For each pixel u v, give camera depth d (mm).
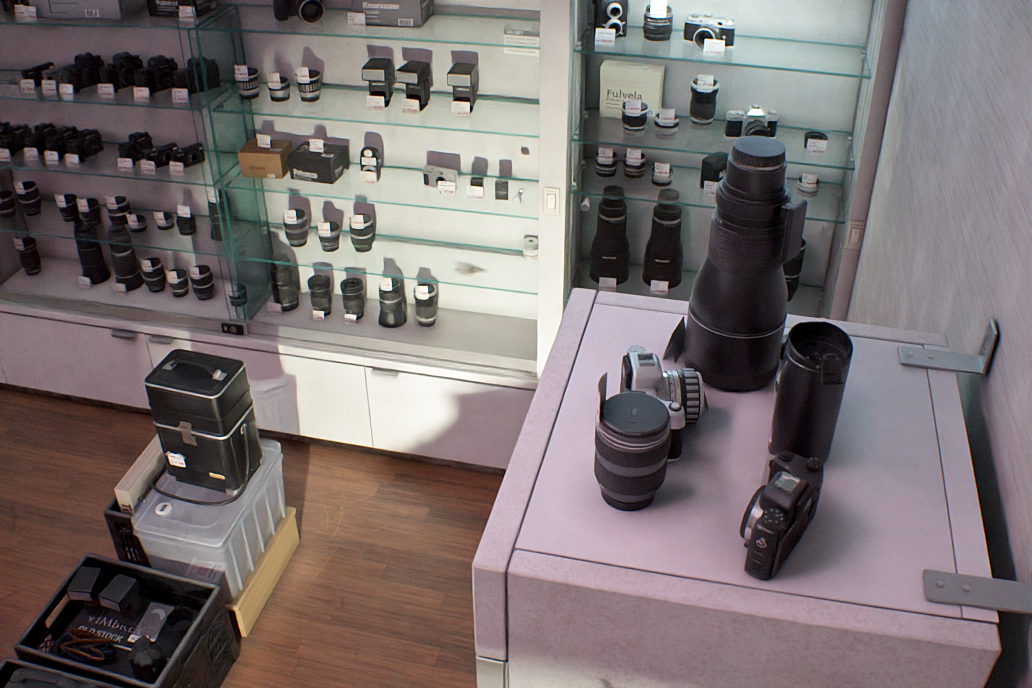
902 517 1039
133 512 2854
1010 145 1253
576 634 1017
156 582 2736
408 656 2829
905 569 979
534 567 993
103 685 2388
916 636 909
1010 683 971
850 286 2700
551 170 2736
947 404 1193
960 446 1129
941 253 1614
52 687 2241
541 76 2593
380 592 3028
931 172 1773
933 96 1825
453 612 2961
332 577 3079
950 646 901
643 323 1349
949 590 947
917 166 1922
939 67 1791
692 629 971
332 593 3025
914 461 1111
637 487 1025
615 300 1395
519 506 1065
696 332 1208
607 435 1004
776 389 1162
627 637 1001
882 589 958
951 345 1465
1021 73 1228
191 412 2647
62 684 2195
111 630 2653
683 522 1042
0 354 3714
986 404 1231
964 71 1573
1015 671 963
